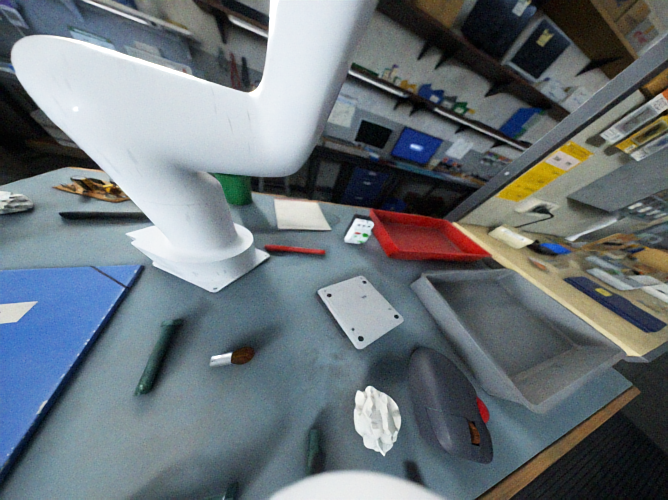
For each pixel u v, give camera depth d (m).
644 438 0.891
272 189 2.140
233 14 0.948
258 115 0.125
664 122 0.406
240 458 0.145
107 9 0.911
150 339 0.191
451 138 1.971
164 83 0.100
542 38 1.278
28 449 0.125
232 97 0.118
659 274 0.915
